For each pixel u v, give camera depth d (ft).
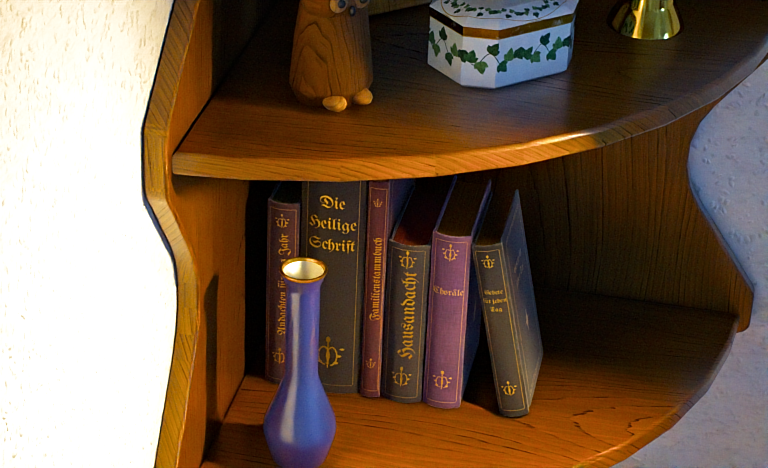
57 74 3.652
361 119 4.480
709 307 5.719
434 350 5.127
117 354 4.291
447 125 4.473
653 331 5.597
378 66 4.744
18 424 3.698
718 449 6.015
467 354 5.228
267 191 5.294
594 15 5.088
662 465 6.083
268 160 4.290
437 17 4.658
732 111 5.477
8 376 3.607
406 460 4.992
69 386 3.980
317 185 4.956
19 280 3.596
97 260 4.054
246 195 5.054
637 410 5.239
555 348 5.494
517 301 5.108
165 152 4.257
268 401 5.198
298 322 4.741
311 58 4.459
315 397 4.848
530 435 5.114
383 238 4.999
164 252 4.562
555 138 4.449
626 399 5.283
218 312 4.921
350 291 5.090
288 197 5.054
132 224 4.272
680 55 4.885
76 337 3.982
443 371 5.149
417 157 4.333
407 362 5.157
